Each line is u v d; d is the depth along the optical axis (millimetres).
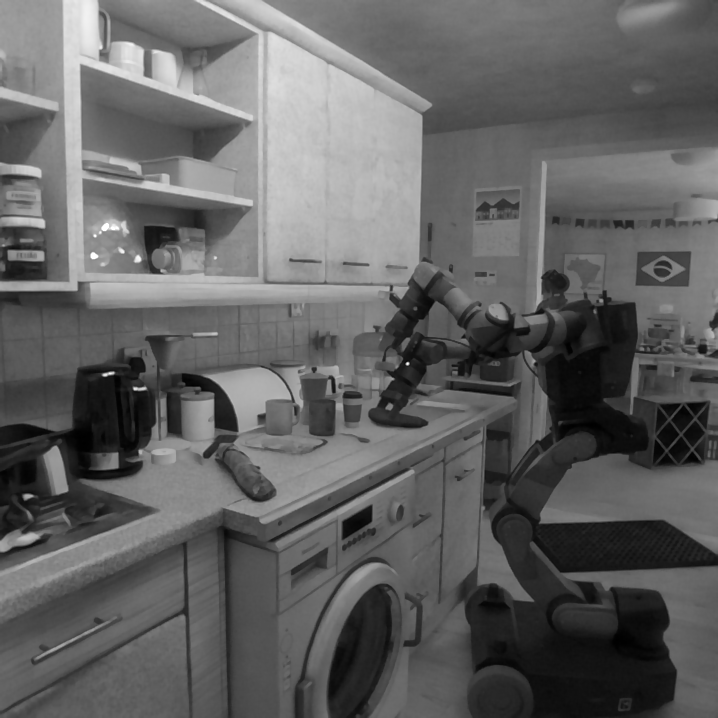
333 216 2023
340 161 2032
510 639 1981
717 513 3638
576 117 3396
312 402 1836
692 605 2558
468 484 2430
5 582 876
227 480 1369
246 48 1705
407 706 1927
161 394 1719
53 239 1277
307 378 1899
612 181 5403
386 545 1569
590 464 4666
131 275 1389
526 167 3575
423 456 1731
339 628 1329
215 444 1596
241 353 2137
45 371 1521
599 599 1977
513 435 3710
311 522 1287
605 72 2679
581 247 7698
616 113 3282
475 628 2062
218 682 1259
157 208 1757
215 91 1782
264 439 1739
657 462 4540
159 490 1293
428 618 2322
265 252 1765
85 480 1347
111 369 1354
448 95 3075
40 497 1244
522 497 1950
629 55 2470
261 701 1245
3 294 1415
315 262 1907
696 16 1925
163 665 1125
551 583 1968
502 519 1931
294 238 1856
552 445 2032
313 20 2213
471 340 1637
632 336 1793
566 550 3075
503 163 3646
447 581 2323
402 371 1943
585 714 1823
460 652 2225
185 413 1699
